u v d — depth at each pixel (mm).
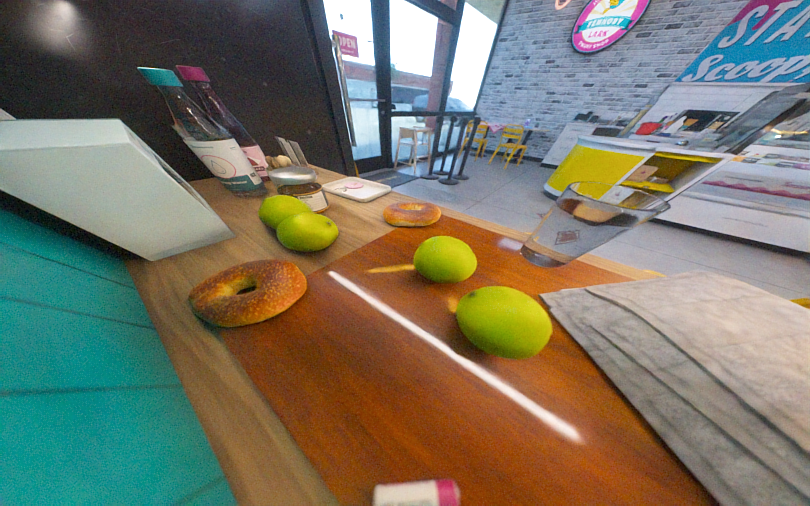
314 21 450
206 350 154
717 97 2467
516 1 2904
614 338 155
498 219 1973
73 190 162
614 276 243
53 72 285
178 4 322
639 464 114
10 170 139
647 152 1653
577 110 3305
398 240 282
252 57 415
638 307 164
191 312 180
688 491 106
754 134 1435
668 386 129
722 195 1653
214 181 434
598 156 1891
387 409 128
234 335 162
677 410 123
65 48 281
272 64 443
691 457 112
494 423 125
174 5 320
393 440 117
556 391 141
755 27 2126
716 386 123
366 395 134
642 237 1824
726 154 1428
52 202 159
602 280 236
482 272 237
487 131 3903
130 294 181
